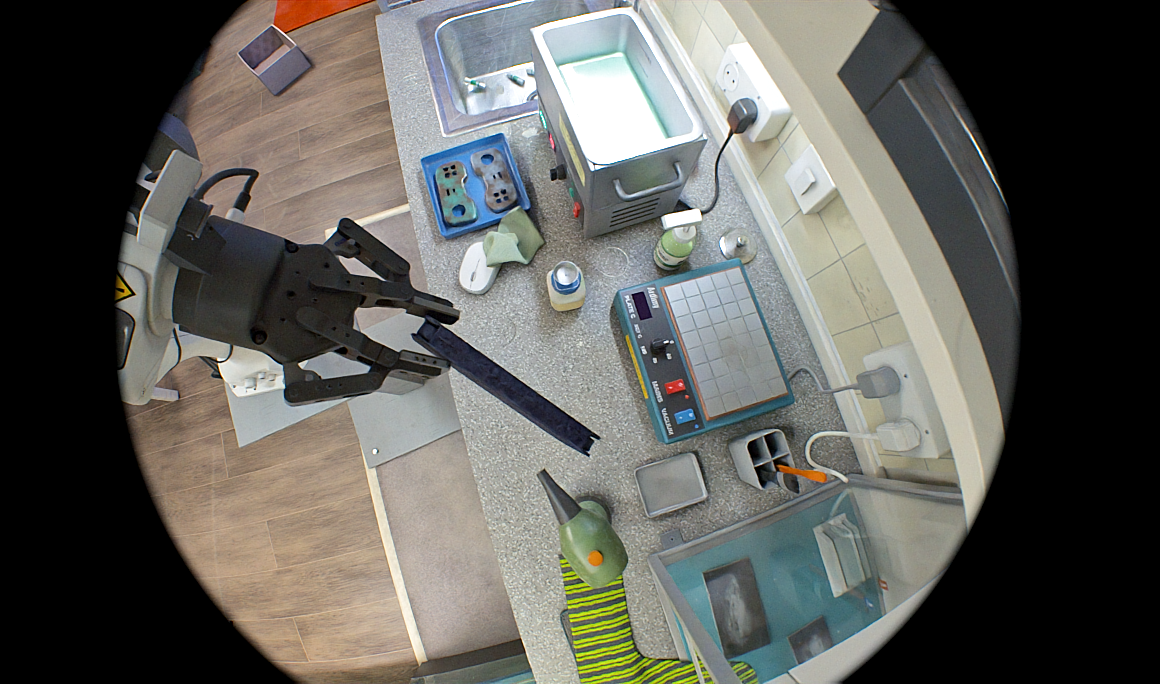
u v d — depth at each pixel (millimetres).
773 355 567
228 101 1856
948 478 438
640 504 584
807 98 205
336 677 1210
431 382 1469
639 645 534
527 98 970
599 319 655
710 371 563
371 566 1322
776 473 488
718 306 588
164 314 196
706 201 708
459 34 867
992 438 155
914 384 422
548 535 574
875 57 157
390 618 1277
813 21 217
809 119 209
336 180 1707
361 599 1292
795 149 560
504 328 652
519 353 642
